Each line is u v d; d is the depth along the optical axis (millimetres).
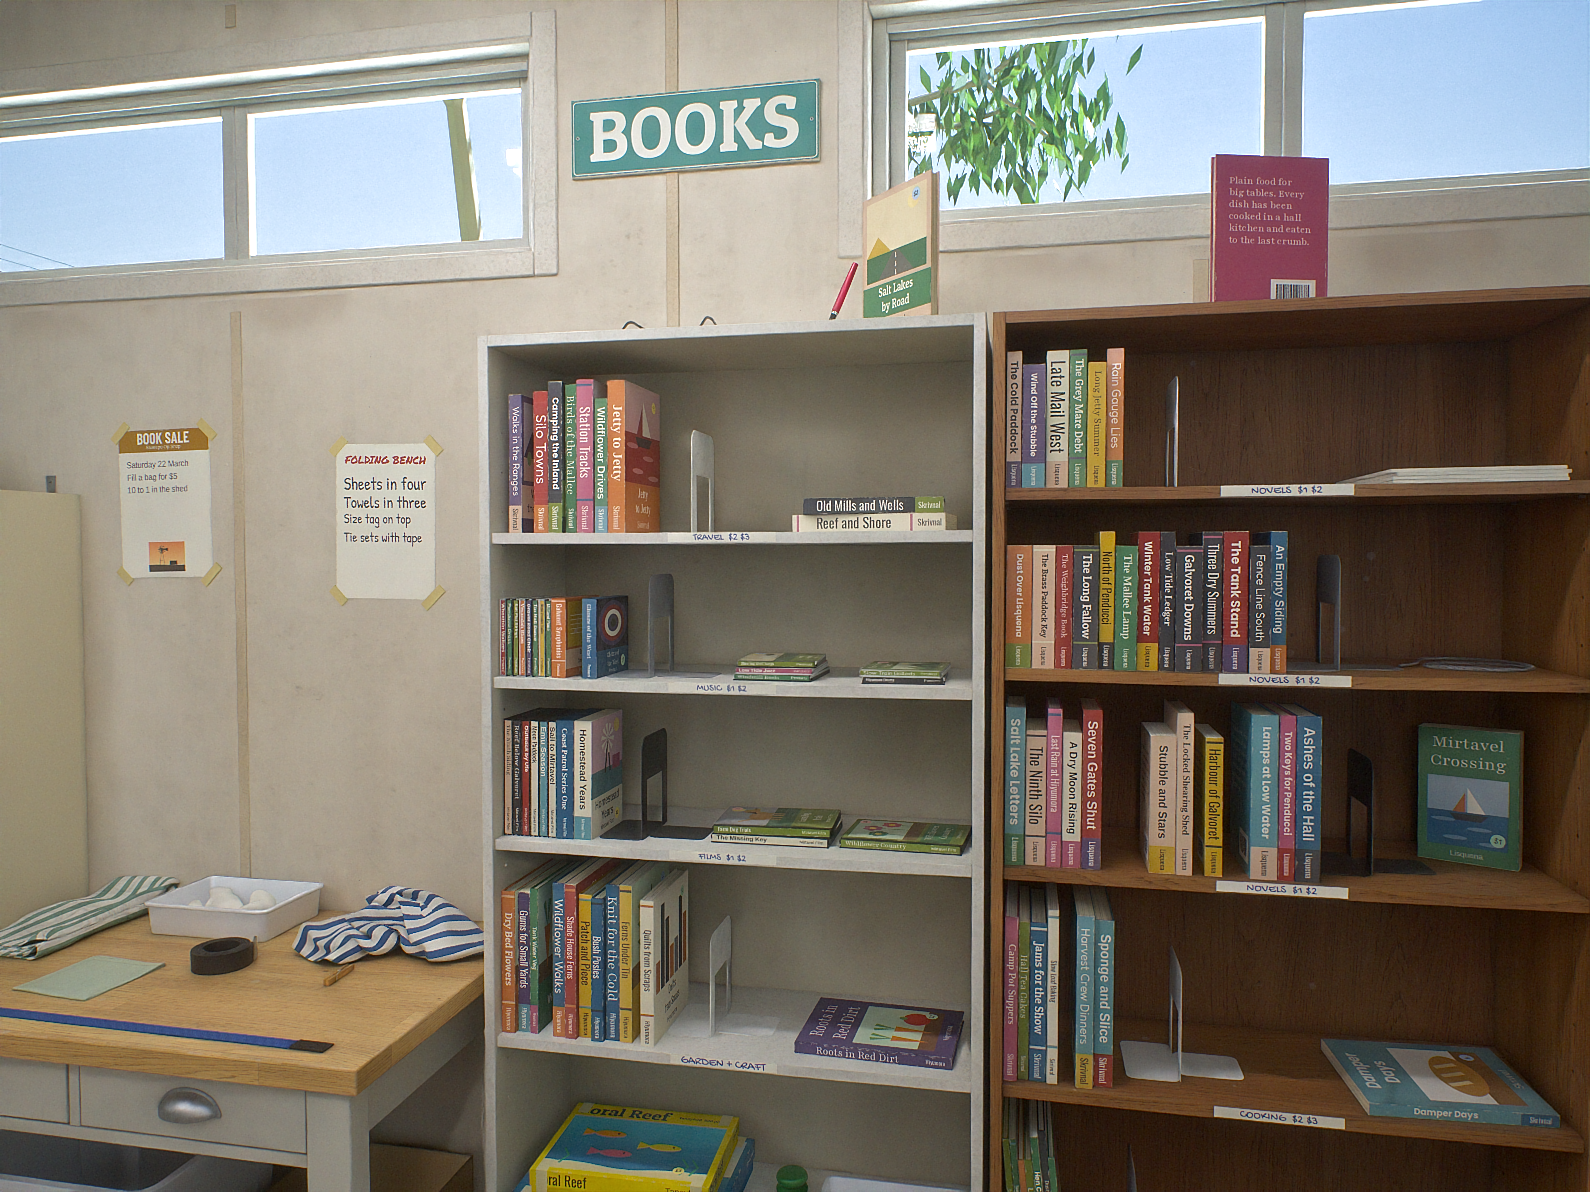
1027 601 1579
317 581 2131
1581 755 1454
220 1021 1628
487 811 1741
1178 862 1551
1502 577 1694
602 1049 1722
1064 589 1568
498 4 2016
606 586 1998
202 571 2181
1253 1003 1789
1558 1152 1511
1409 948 1738
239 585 2163
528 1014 1772
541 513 1733
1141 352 1777
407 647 2095
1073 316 1532
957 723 1874
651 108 1952
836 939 1930
